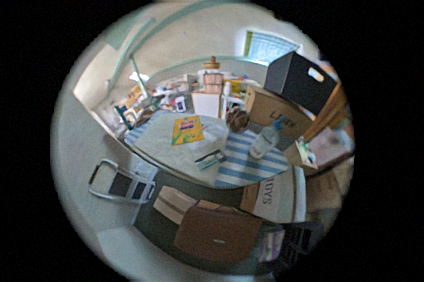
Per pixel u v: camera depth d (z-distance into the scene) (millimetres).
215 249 160
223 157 238
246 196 663
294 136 361
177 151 268
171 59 1404
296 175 254
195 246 182
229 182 191
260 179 178
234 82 875
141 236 344
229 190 844
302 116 213
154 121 427
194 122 355
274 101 304
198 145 274
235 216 303
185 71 2431
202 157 245
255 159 220
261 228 246
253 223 234
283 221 125
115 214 273
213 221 293
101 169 260
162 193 642
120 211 355
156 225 547
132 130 426
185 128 335
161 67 1799
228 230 239
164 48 801
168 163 242
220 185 190
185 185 939
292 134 366
